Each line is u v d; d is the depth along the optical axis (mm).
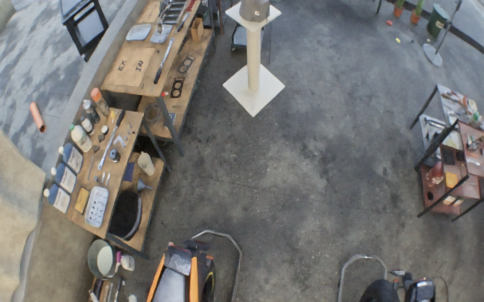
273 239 2012
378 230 1963
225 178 2249
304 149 2325
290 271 1896
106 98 1863
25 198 1065
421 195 2046
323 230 2012
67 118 1499
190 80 2382
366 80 2640
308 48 2857
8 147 916
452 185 1551
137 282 1887
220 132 2440
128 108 2228
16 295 971
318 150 2313
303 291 1821
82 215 1355
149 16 2022
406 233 1917
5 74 3354
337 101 2530
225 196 2182
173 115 2178
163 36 1884
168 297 1006
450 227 1863
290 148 2336
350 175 2194
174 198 2193
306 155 2299
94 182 1445
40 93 2917
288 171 2246
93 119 1579
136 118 1623
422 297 894
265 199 2154
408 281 1095
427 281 921
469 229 1808
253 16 1875
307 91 2594
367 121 2418
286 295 1819
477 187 1523
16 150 977
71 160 1375
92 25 3139
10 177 952
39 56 3332
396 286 1071
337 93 2572
